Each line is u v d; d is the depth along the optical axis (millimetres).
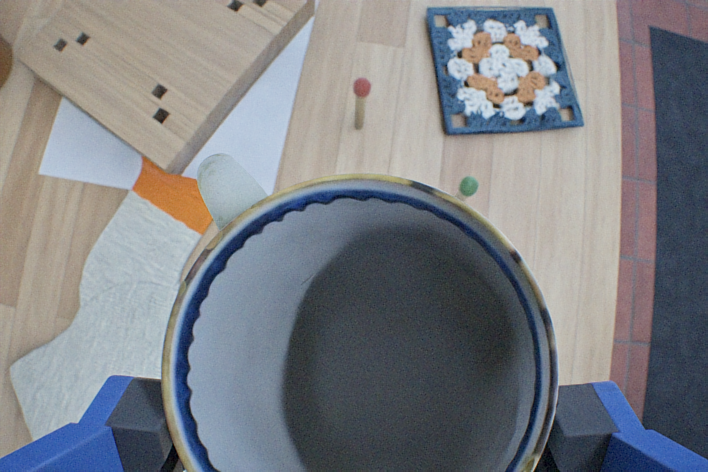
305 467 121
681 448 77
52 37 434
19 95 459
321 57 472
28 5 478
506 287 93
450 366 141
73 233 436
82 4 440
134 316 417
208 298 95
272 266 111
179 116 421
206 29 437
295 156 454
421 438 137
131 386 94
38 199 440
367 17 481
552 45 477
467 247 98
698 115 1393
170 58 431
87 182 445
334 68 470
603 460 85
